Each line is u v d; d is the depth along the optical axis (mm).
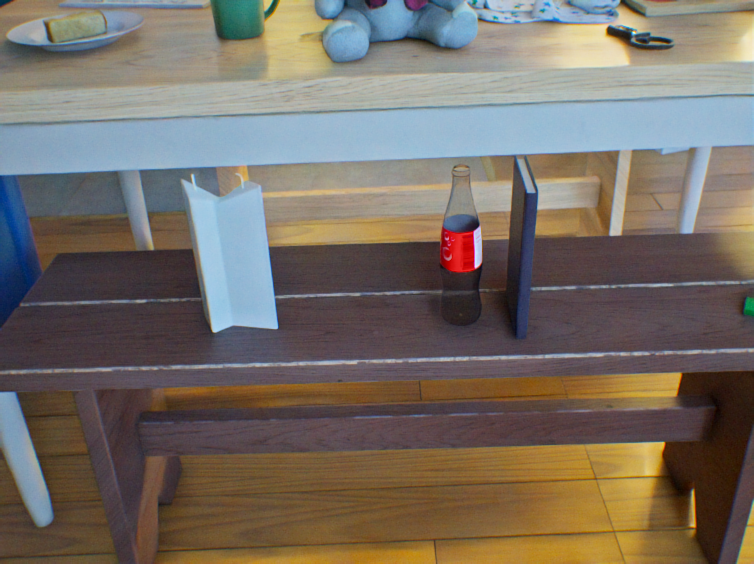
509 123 943
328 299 1036
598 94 885
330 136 946
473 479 1342
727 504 1102
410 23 987
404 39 1010
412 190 1835
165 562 1213
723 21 1036
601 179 1840
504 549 1212
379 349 934
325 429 1151
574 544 1215
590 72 872
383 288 1056
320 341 953
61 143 943
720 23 1026
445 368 922
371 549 1221
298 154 957
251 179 2523
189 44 1027
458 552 1210
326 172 2552
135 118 888
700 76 877
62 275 1118
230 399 1554
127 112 884
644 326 956
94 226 2261
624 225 2150
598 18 1066
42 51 1021
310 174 2542
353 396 1549
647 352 912
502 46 962
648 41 938
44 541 1257
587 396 1523
